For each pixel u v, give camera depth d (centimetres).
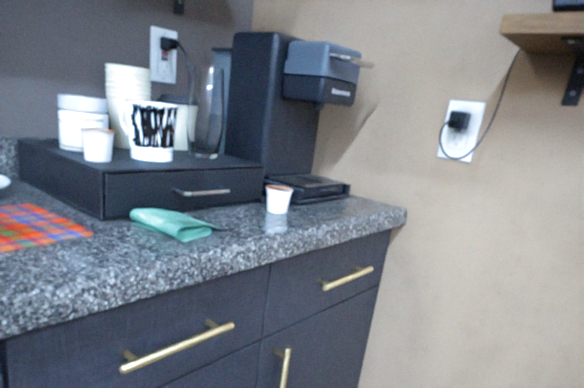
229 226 66.8
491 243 86.1
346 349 100.8
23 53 79.3
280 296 73.5
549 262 80.0
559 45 66.7
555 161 76.6
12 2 75.8
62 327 44.9
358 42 97.3
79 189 63.5
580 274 77.1
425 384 101.1
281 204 77.2
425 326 98.5
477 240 87.7
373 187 101.1
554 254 79.2
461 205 88.6
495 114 75.6
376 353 108.5
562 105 74.6
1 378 43.8
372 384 111.0
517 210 82.0
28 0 77.4
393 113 94.8
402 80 92.2
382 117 96.6
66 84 86.4
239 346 69.0
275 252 63.9
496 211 84.4
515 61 78.0
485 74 81.6
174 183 67.8
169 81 102.7
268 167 91.6
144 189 64.1
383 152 97.9
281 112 89.5
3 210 60.1
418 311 99.0
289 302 76.2
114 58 91.9
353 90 88.4
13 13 76.4
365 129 99.8
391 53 92.7
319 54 79.9
